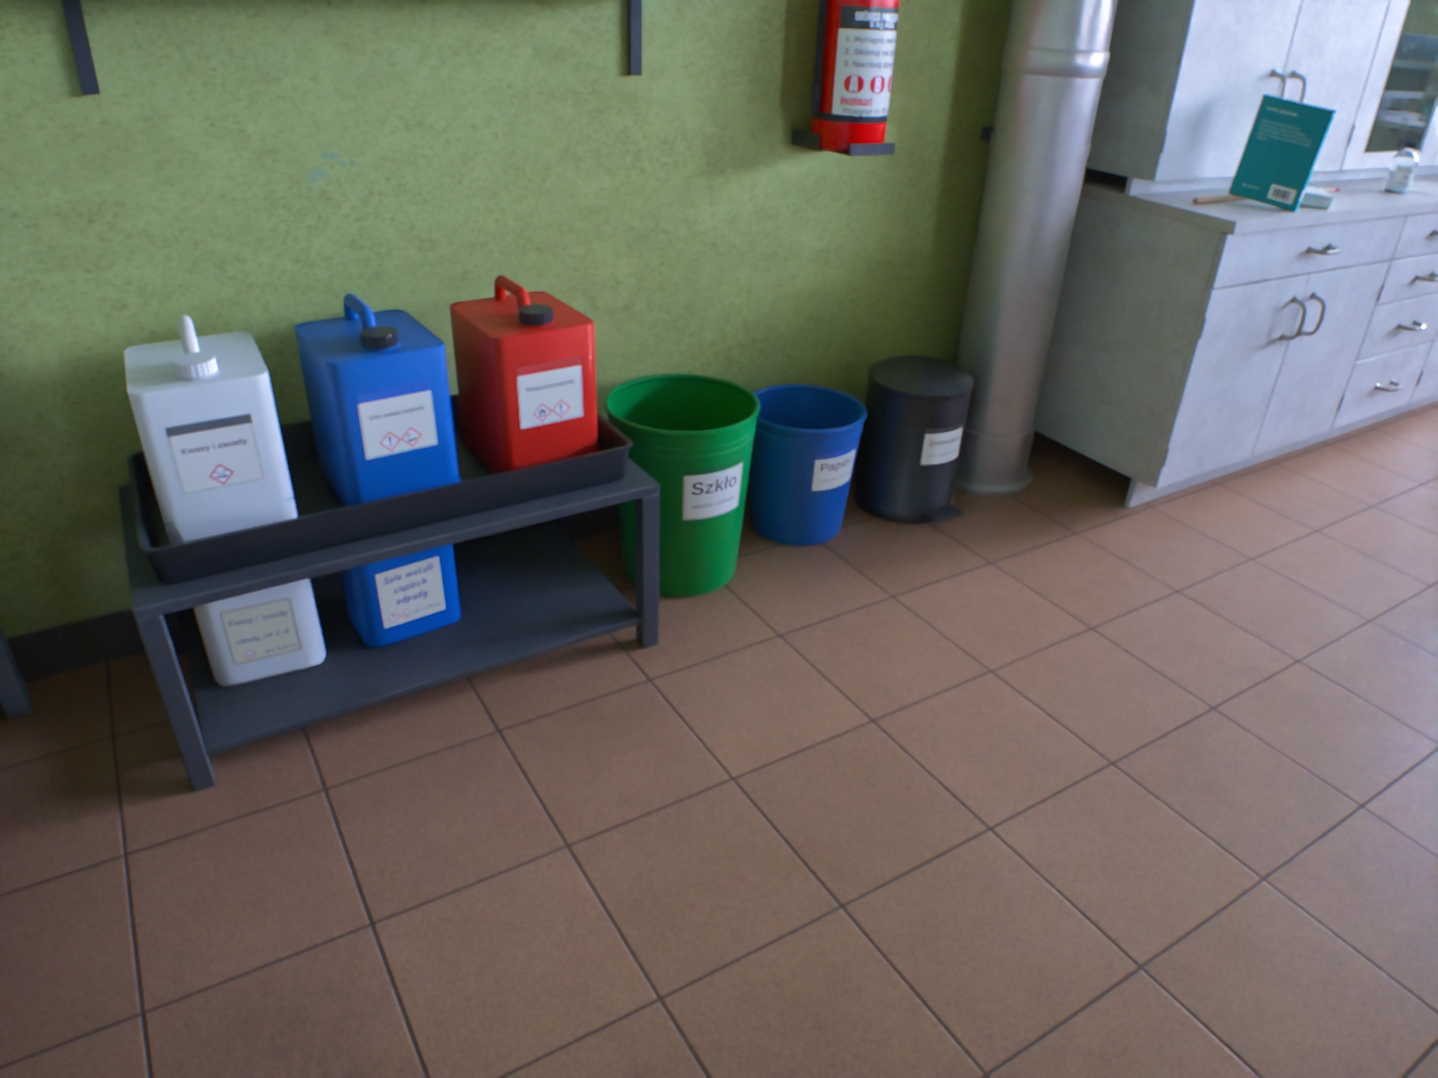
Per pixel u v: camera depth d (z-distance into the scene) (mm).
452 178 1742
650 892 1394
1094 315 2457
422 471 1590
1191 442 2413
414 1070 1144
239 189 1566
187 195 1530
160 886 1357
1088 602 2106
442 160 1718
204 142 1508
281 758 1597
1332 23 2306
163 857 1403
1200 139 2237
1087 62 2029
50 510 1632
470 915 1345
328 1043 1167
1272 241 2203
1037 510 2474
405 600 1731
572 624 1838
